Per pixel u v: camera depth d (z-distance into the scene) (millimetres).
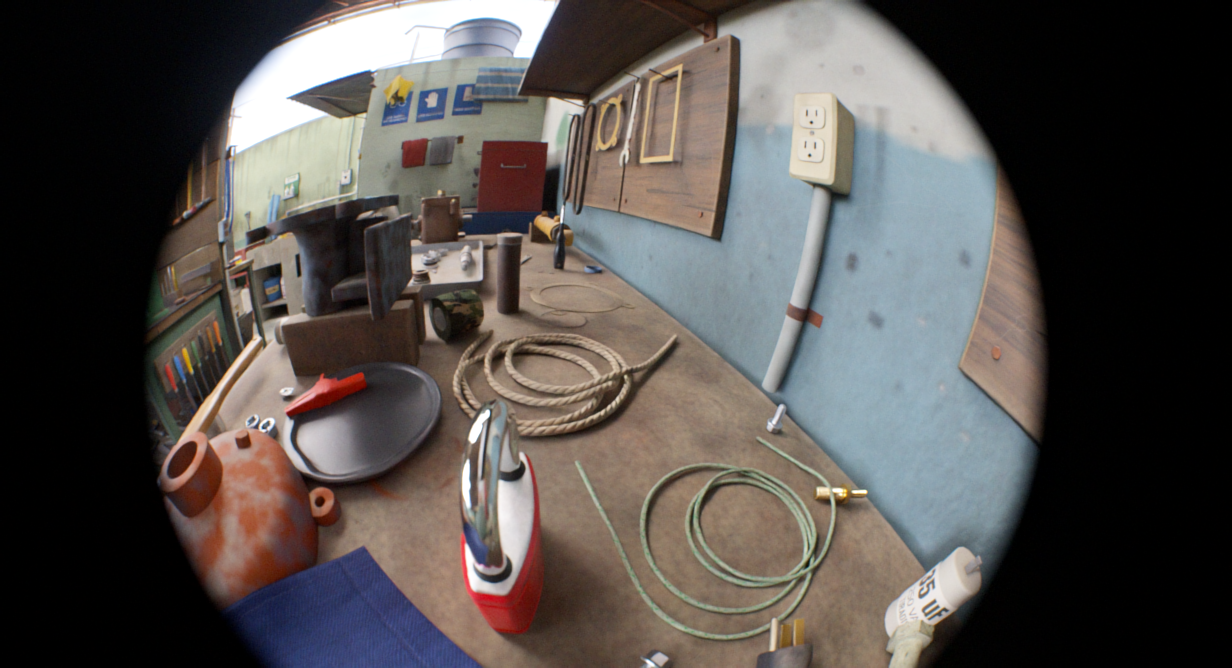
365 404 230
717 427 275
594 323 450
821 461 237
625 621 124
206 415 114
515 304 447
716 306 448
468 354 329
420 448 212
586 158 793
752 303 378
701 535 173
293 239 1939
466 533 77
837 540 160
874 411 217
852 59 118
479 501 77
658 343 416
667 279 569
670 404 300
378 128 1294
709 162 377
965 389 117
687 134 407
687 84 368
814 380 293
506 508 118
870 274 210
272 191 1843
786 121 249
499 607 88
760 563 154
